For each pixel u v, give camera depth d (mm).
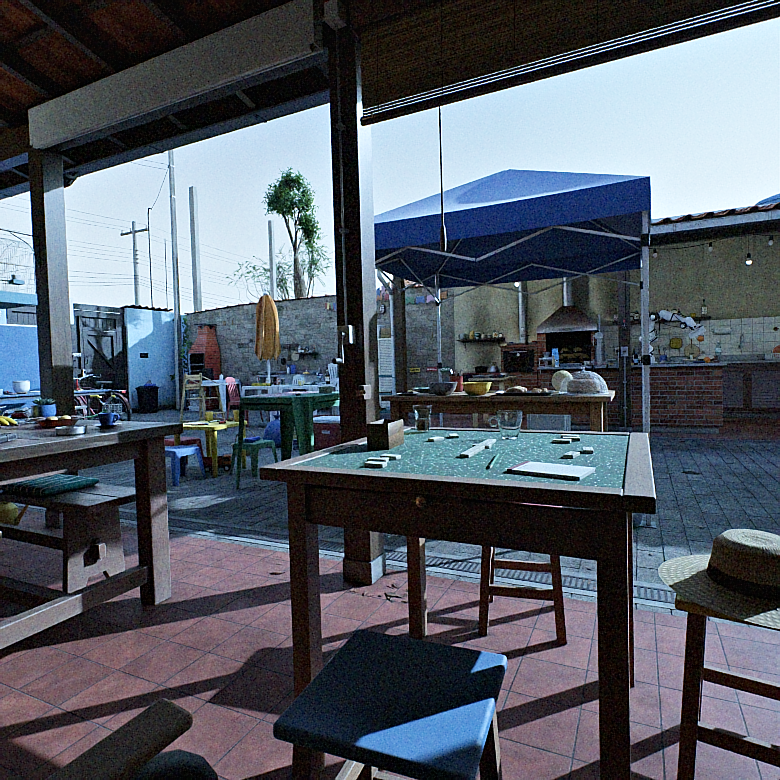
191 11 2558
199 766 448
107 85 2820
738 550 1122
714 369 6476
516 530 1003
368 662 915
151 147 3485
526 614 2000
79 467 1915
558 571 1786
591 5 1773
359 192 2259
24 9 2636
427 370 10993
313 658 1226
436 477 1036
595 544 941
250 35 2383
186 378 8154
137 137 3464
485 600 1853
